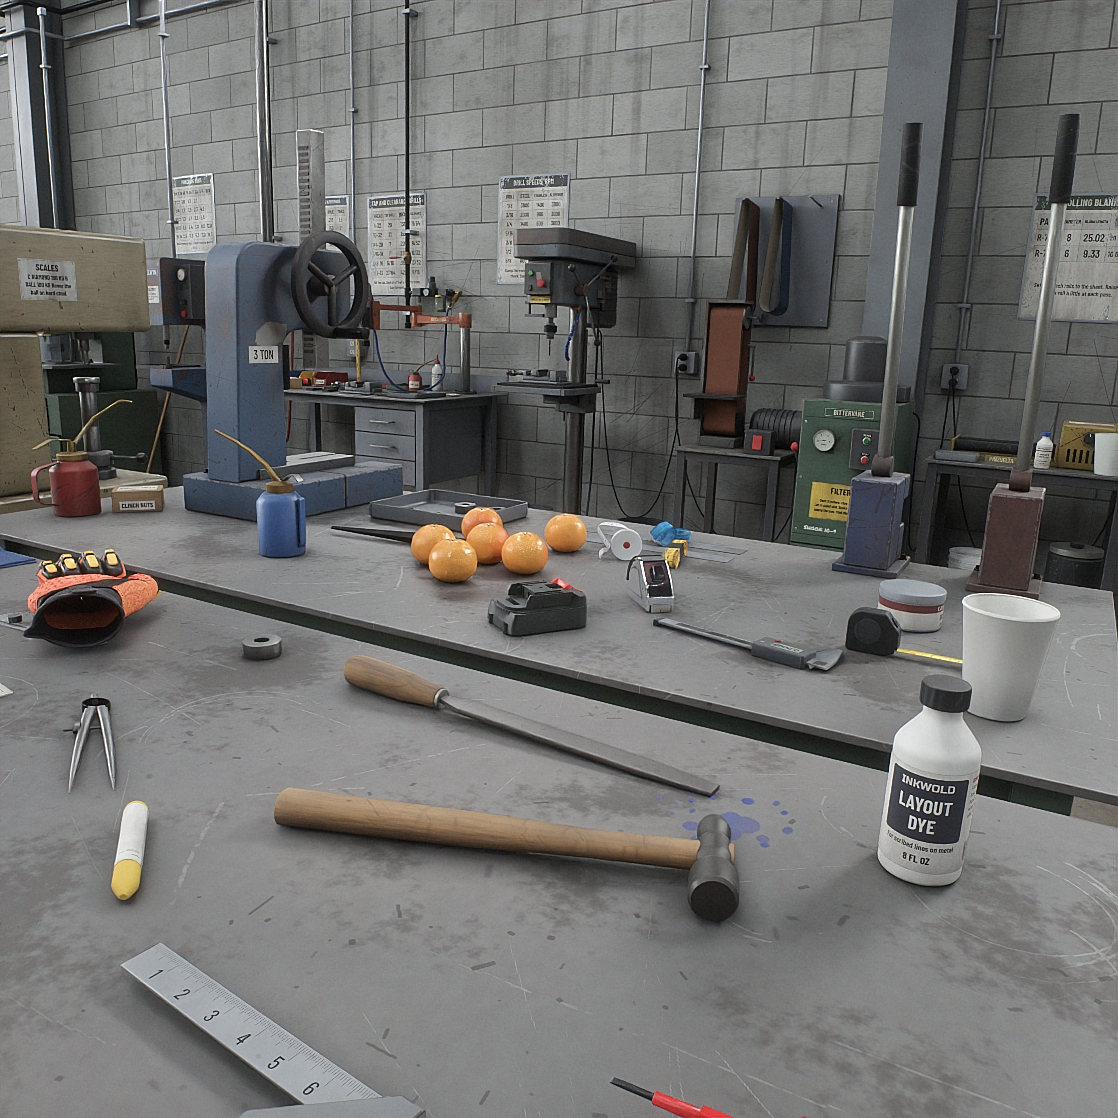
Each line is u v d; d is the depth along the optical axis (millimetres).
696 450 4136
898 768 603
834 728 854
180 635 1053
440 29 5032
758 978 515
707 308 4125
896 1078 444
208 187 6175
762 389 4537
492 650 1037
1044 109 3687
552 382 4306
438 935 545
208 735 800
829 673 996
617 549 1462
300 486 1691
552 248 4085
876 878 615
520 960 525
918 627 1139
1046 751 815
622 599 1251
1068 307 3791
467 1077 440
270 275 1645
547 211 4928
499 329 5237
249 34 5730
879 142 4033
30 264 1892
